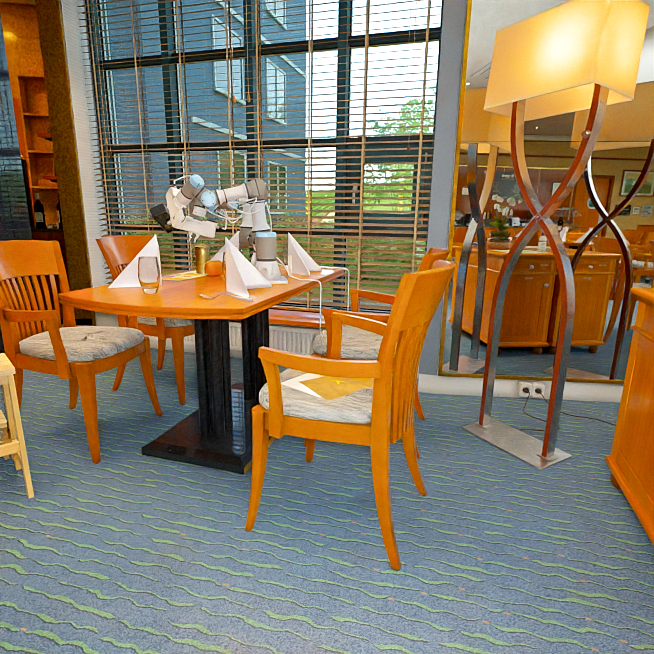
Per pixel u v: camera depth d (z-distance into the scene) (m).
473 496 1.736
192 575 1.333
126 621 1.179
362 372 1.258
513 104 1.940
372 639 1.140
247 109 3.159
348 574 1.346
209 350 1.968
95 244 3.616
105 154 3.579
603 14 1.499
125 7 3.183
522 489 1.786
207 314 1.437
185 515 1.599
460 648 1.120
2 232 2.883
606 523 1.593
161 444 1.970
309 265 2.418
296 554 1.423
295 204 3.132
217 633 1.150
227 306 1.461
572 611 1.231
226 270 1.742
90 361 1.877
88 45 3.300
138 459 1.959
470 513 1.635
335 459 1.985
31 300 2.124
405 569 1.369
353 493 1.742
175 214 2.034
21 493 1.709
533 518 1.613
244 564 1.379
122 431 2.209
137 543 1.459
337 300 3.285
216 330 1.912
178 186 3.479
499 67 1.852
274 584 1.305
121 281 1.811
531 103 2.021
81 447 2.052
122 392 2.692
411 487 1.787
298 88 2.978
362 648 1.116
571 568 1.384
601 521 1.603
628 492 1.606
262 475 1.487
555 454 2.034
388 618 1.201
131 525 1.543
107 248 2.550
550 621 1.199
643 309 1.637
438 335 2.657
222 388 1.990
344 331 2.219
